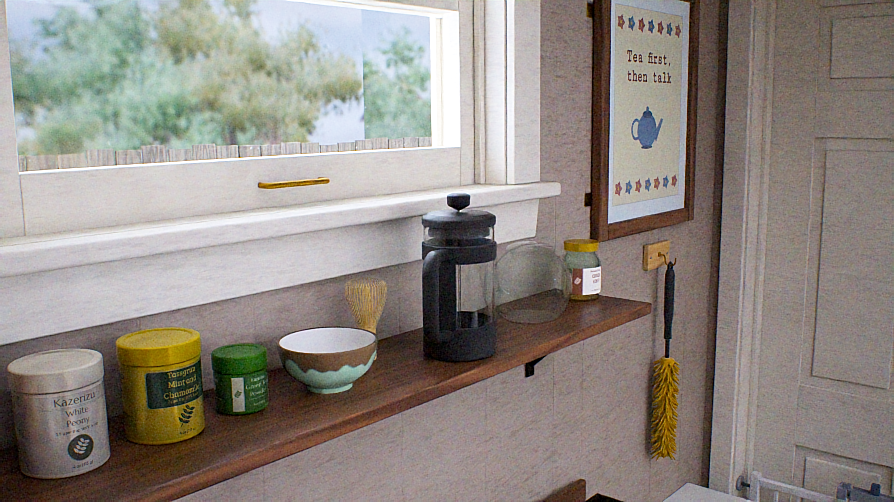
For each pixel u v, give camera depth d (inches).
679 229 74.21
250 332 39.76
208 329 37.94
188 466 29.59
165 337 32.47
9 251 29.34
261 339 40.30
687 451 80.63
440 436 51.45
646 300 70.67
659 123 68.31
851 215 74.85
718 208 79.09
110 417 34.64
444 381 39.00
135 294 34.33
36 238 32.46
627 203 65.49
